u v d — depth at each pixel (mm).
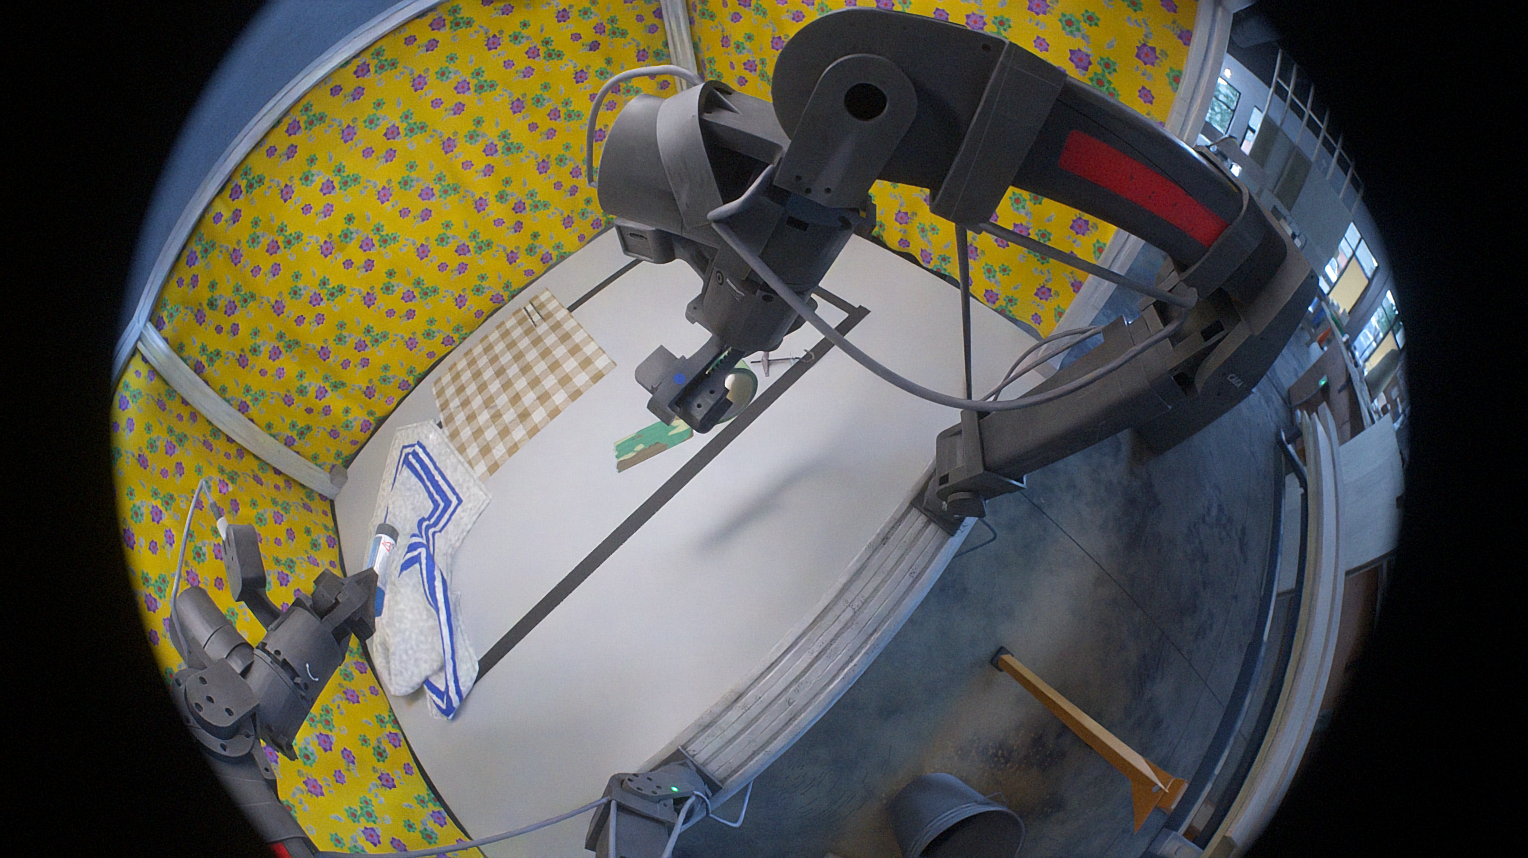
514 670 396
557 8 386
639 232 208
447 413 616
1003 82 69
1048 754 738
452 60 328
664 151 123
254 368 296
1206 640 730
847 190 116
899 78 78
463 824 249
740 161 135
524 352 668
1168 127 178
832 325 635
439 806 255
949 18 304
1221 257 74
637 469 533
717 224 139
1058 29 210
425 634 388
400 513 483
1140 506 1103
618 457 327
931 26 64
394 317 558
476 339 710
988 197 102
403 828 158
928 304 648
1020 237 108
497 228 644
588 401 598
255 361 292
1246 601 715
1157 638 828
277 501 345
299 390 411
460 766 307
